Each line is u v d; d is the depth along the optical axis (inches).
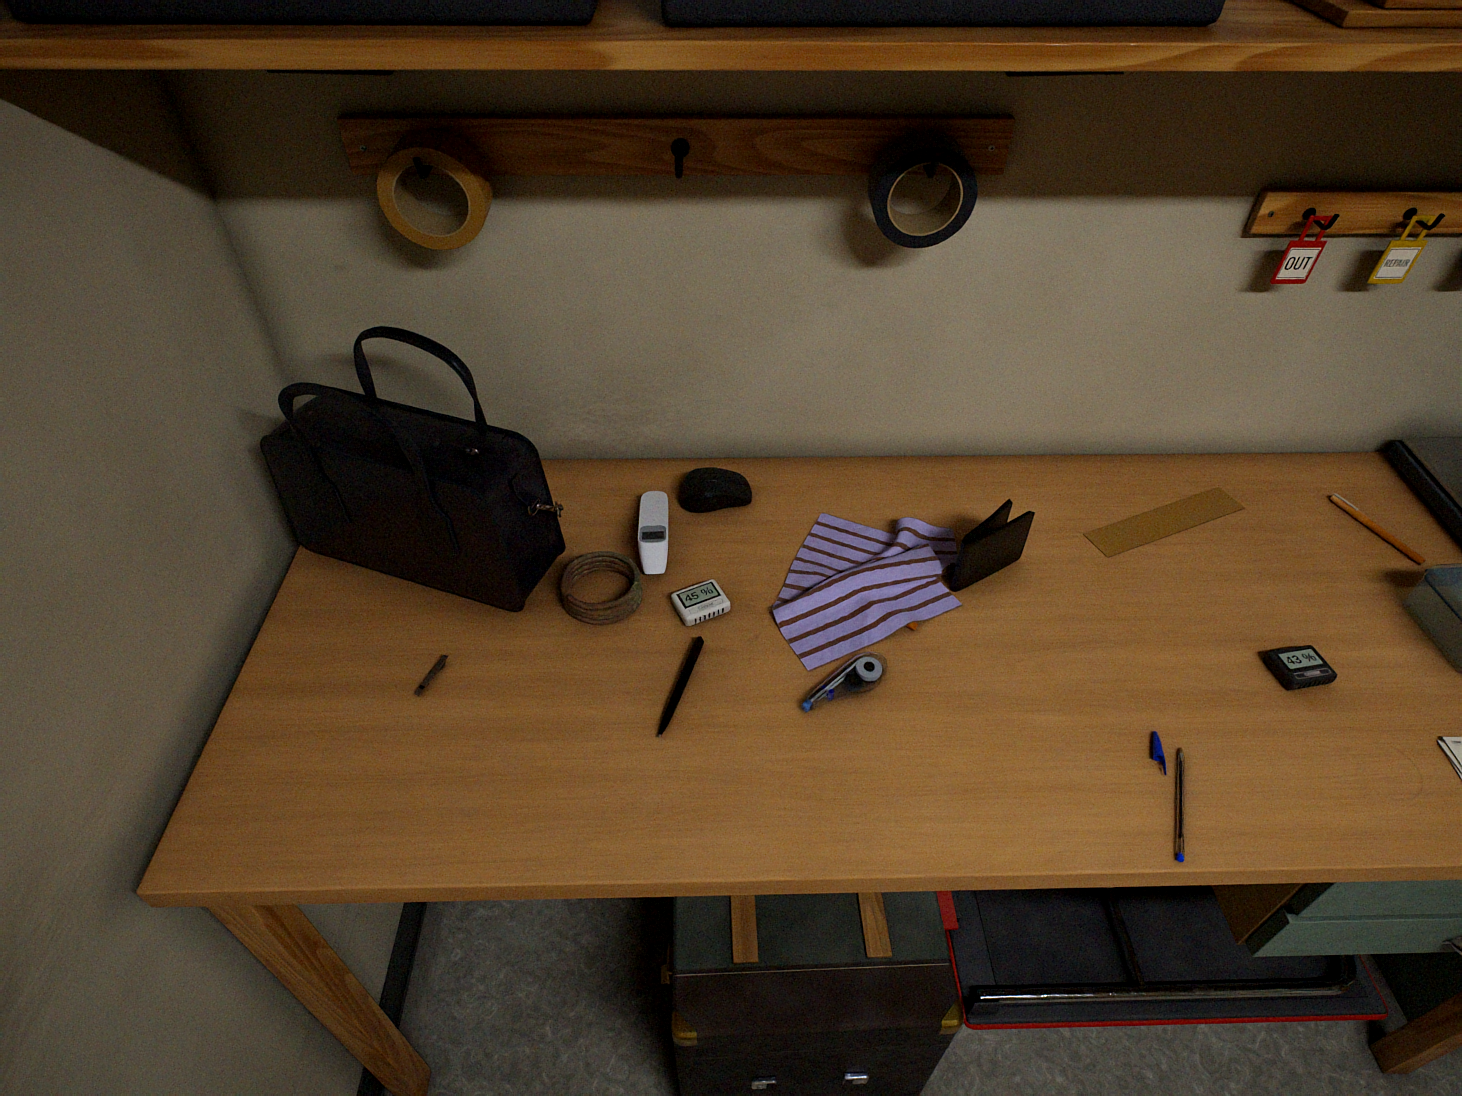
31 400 28.07
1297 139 37.97
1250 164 38.68
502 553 37.95
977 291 42.71
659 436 48.45
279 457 38.84
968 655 39.38
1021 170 38.61
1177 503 46.91
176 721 35.45
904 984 46.65
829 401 47.08
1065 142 37.81
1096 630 40.51
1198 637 40.26
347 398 34.03
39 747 28.24
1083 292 42.89
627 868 32.09
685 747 35.80
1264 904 38.53
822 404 47.21
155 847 34.03
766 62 25.22
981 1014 55.52
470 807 33.79
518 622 40.54
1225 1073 57.38
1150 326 44.33
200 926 36.94
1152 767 35.33
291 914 38.45
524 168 37.30
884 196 36.02
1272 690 38.14
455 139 35.45
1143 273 42.26
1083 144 37.89
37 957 28.06
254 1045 41.13
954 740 36.16
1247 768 35.34
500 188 38.58
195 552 36.89
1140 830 33.35
